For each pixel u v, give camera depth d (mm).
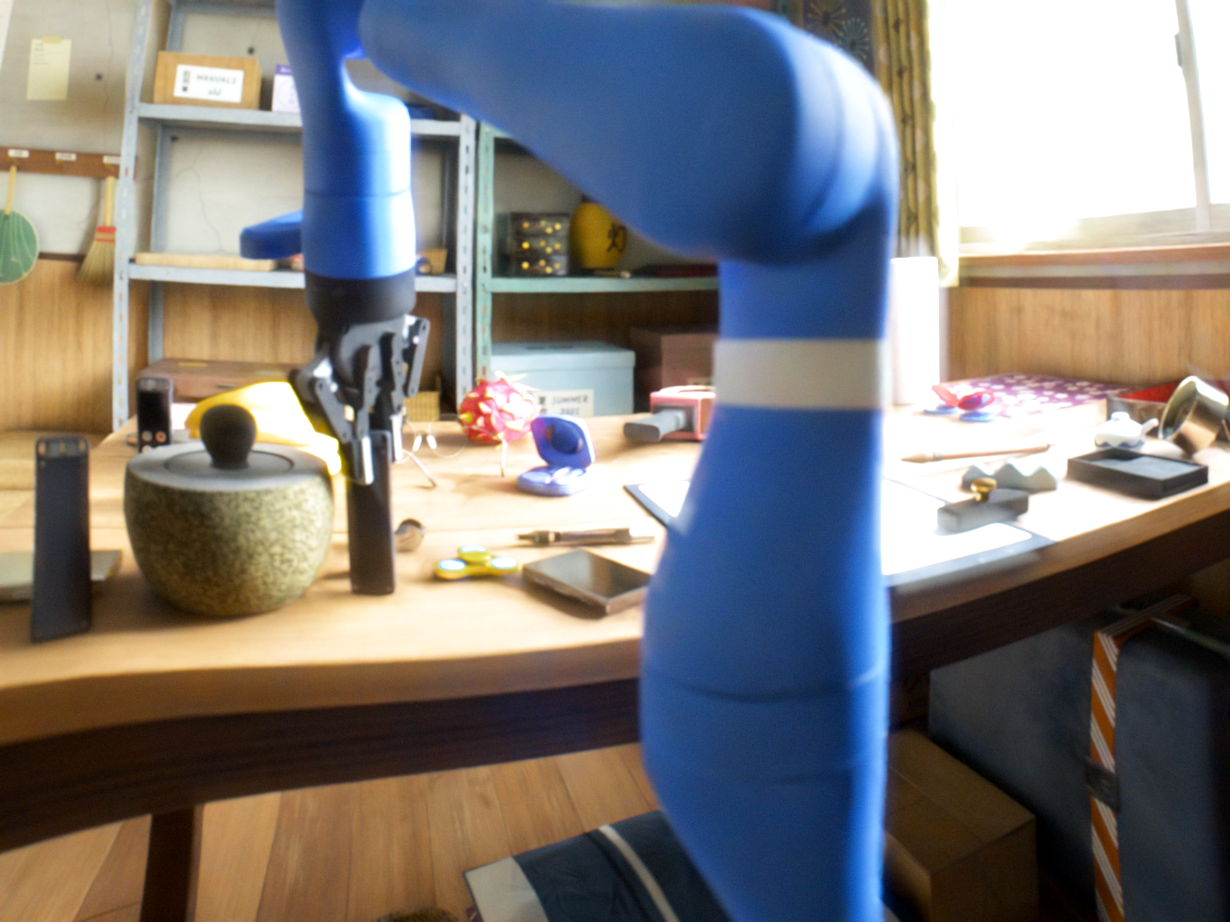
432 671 436
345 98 491
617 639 479
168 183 2169
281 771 425
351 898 927
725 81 272
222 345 2138
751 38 277
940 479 830
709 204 269
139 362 2040
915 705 1356
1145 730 832
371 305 508
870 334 307
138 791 397
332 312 504
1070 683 943
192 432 839
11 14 2069
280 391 846
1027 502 675
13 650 383
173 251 2139
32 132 2042
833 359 299
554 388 2089
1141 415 947
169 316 2098
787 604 248
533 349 2205
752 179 264
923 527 669
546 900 815
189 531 435
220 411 508
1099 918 848
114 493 663
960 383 1434
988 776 1037
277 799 1102
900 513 714
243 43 2318
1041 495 735
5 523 555
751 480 283
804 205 280
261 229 521
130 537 448
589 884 840
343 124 496
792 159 265
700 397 1075
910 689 1358
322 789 1136
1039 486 752
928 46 1763
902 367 1285
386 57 437
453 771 1218
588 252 2389
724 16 288
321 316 506
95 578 457
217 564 437
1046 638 997
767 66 270
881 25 1959
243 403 820
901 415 1188
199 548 434
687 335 2244
